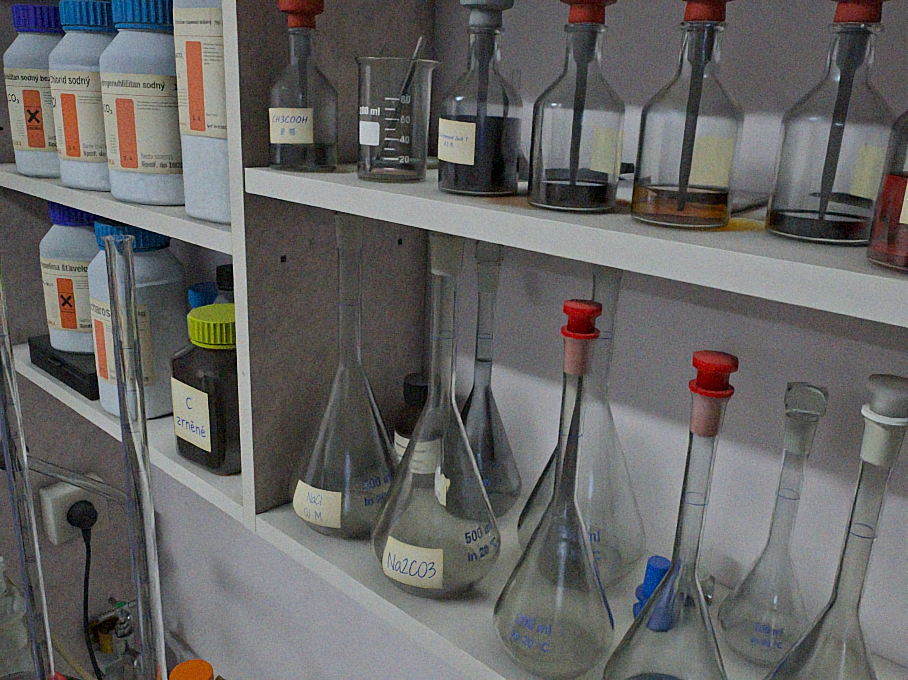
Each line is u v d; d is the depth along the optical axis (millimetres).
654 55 566
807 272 329
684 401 603
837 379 523
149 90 696
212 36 604
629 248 383
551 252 415
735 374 571
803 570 565
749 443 574
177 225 674
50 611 1215
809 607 567
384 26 658
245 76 575
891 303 309
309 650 1053
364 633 957
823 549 552
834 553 547
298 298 658
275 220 623
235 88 577
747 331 558
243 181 594
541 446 709
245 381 646
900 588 522
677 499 624
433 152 728
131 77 696
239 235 611
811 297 330
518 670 510
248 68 575
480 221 444
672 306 594
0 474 1111
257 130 593
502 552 639
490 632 545
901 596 522
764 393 559
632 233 383
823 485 543
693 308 583
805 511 555
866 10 353
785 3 500
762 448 568
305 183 544
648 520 646
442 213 463
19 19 847
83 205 794
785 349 543
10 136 1005
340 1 620
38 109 859
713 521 606
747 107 528
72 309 925
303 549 636
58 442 1162
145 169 718
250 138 590
